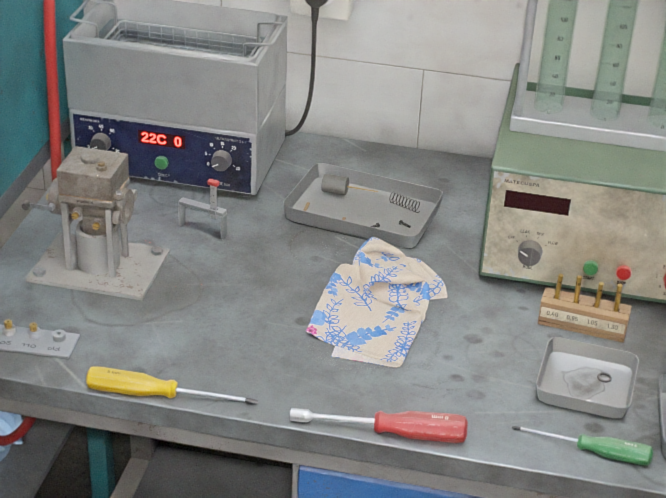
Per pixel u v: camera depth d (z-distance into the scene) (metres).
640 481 1.382
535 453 1.411
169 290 1.633
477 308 1.627
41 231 1.731
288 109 1.986
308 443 1.435
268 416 1.444
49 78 1.810
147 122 1.781
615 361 1.538
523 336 1.583
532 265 1.619
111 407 1.468
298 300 1.626
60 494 2.529
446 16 1.854
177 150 1.794
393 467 1.455
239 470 2.324
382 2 1.863
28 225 1.742
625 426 1.454
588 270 1.617
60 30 1.875
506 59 1.869
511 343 1.571
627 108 1.675
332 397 1.475
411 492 1.466
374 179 1.841
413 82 1.918
